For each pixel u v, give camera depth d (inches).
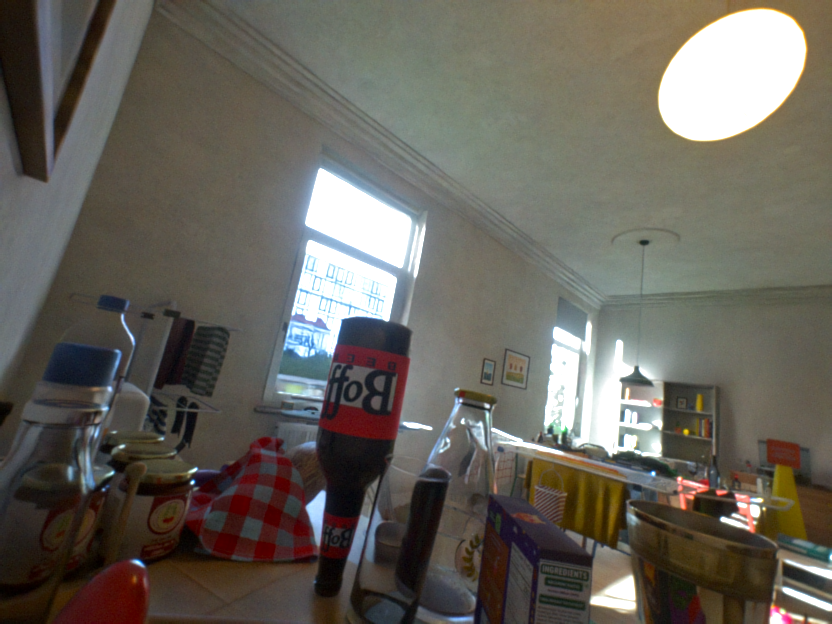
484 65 98.99
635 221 161.38
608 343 262.39
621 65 92.54
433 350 154.49
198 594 13.69
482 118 117.83
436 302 156.36
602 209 156.71
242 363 103.21
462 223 169.07
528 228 185.16
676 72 55.58
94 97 28.94
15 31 7.20
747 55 49.65
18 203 15.19
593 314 265.61
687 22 80.98
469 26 89.36
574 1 80.31
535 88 103.30
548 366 219.61
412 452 145.29
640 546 11.21
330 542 14.98
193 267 95.57
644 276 218.26
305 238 121.66
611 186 140.33
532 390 206.80
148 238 89.27
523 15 84.79
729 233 158.20
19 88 8.92
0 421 36.58
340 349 15.96
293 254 119.55
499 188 154.97
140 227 88.27
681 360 229.88
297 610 13.71
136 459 17.28
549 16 84.07
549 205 160.98
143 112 89.34
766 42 49.06
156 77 91.33
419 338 149.26
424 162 144.57
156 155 90.80
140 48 89.44
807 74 88.26
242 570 15.63
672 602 10.30
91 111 30.32
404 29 92.97
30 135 11.05
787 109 97.60
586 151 124.22
